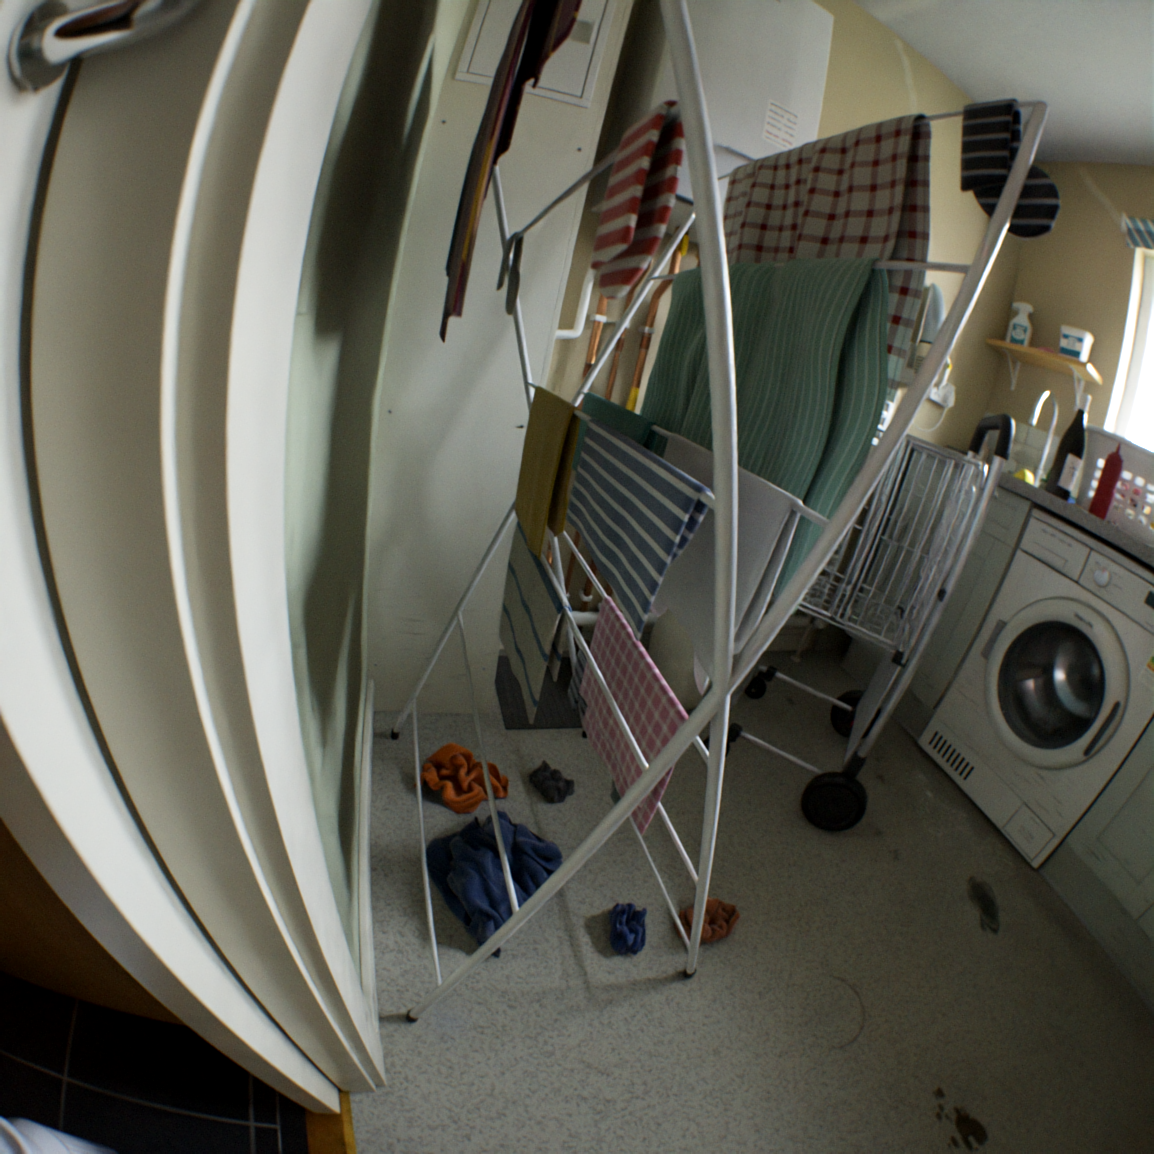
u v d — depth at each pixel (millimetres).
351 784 689
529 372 836
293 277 146
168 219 80
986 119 253
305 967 243
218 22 56
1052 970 626
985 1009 584
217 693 148
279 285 133
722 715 376
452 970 661
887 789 1224
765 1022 628
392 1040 526
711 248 223
